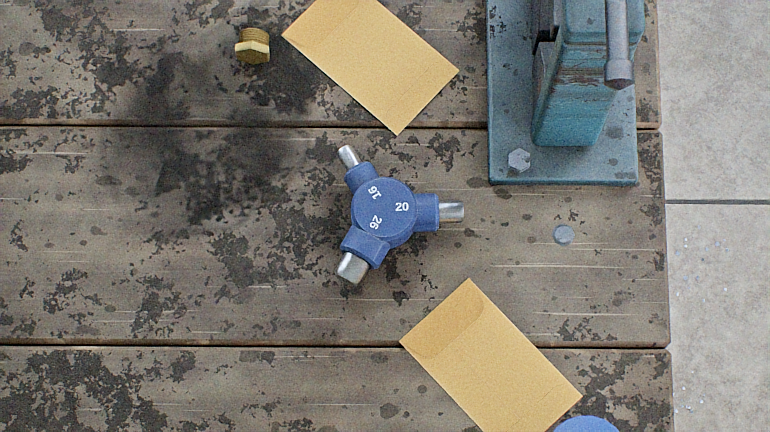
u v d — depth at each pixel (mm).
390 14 1138
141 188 1107
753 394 1931
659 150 1116
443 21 1139
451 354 1078
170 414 1068
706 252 1975
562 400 1071
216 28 1137
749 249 1976
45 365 1076
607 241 1100
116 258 1094
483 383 1073
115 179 1108
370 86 1125
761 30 2048
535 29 1093
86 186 1107
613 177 1096
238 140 1115
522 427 1066
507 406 1070
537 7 1080
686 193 1993
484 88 1127
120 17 1138
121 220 1101
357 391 1073
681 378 1936
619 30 852
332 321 1084
